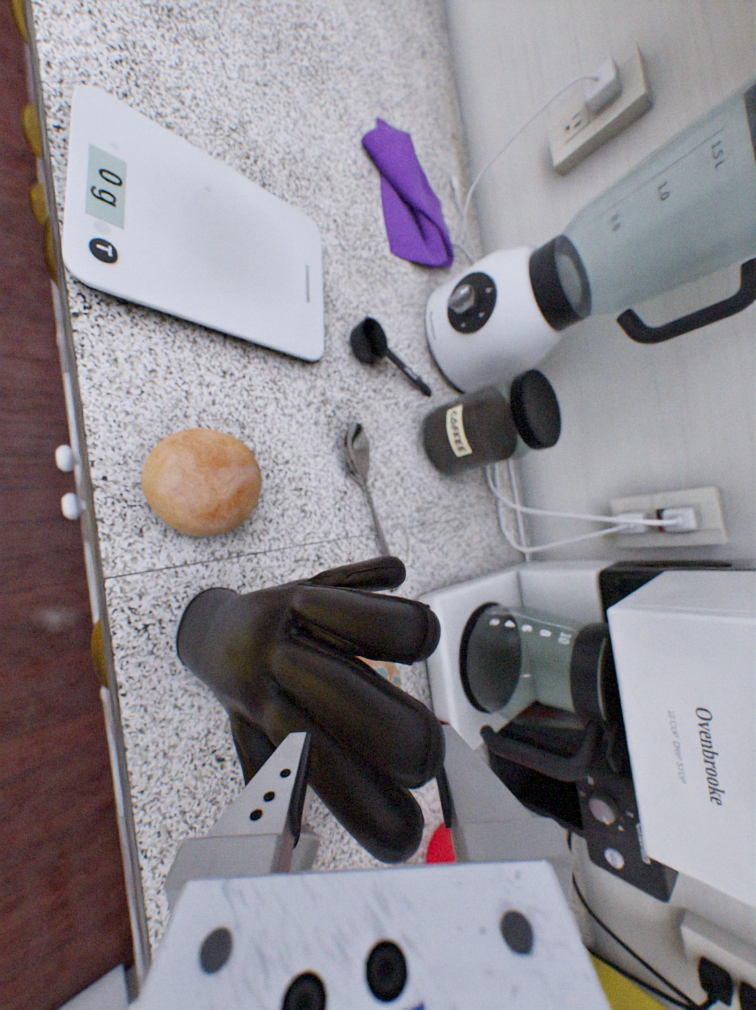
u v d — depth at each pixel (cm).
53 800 90.0
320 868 35.7
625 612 29.5
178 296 31.9
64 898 89.2
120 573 28.5
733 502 46.8
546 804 51.1
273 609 21.1
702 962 49.8
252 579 34.9
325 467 41.4
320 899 8.0
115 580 28.3
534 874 8.3
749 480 45.6
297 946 7.3
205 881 8.4
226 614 25.3
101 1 32.4
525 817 10.8
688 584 34.6
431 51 65.6
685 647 26.8
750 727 24.5
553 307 45.2
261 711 19.3
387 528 46.2
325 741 15.1
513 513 64.9
